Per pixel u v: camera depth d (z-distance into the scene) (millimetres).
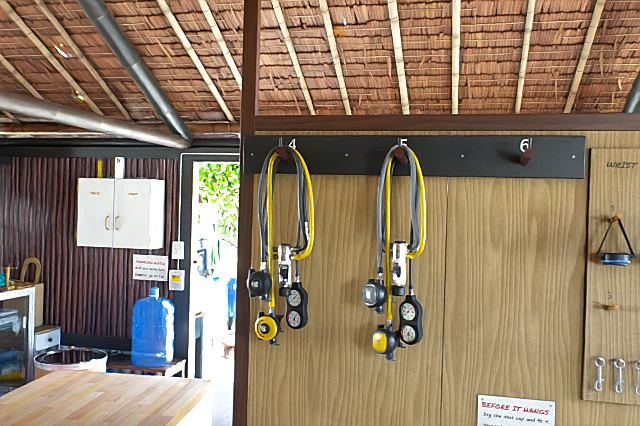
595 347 1694
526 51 3179
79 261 4346
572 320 1720
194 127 4171
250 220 1938
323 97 3815
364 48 3345
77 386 2260
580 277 1715
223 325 7348
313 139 1870
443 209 1801
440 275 1803
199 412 2243
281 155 1761
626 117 1687
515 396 1755
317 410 1889
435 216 1806
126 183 4047
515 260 1755
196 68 3712
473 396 1782
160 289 4202
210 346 6977
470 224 1783
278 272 1814
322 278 1885
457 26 3080
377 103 3791
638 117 1680
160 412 2005
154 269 4199
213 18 3272
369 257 1851
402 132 1828
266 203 1926
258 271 1788
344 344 1869
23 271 4438
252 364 1938
